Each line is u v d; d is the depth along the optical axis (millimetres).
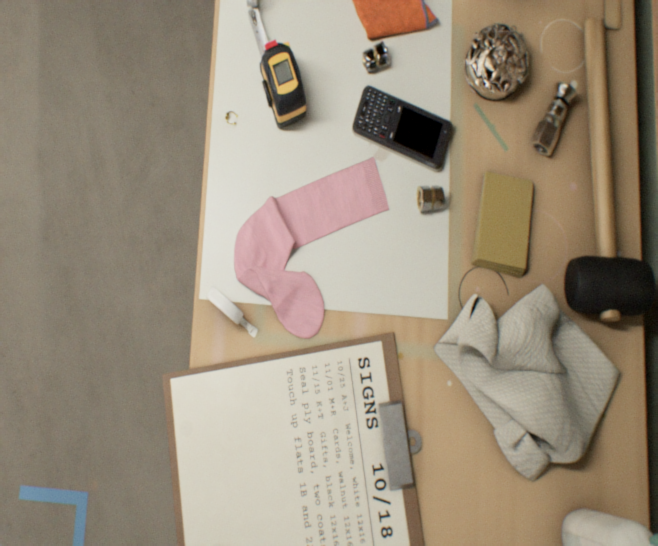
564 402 910
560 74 1032
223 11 1070
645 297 921
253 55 1056
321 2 1065
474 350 955
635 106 1019
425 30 1051
